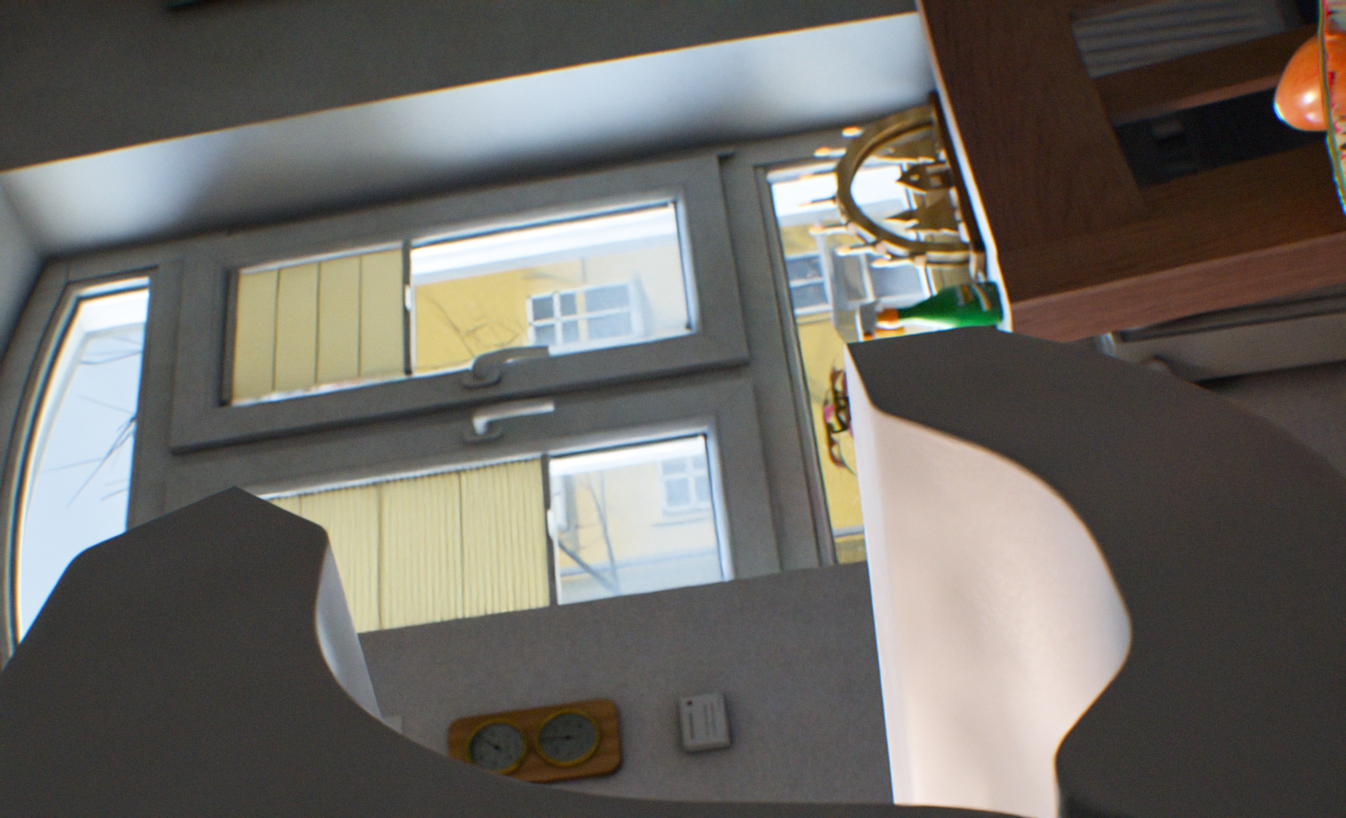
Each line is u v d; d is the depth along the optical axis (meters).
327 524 3.011
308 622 0.119
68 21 3.483
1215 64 0.951
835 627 2.486
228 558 0.137
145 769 0.106
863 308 2.935
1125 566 0.105
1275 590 0.100
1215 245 0.852
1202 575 0.103
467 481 2.997
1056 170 0.926
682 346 3.064
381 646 2.590
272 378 3.196
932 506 0.135
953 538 0.133
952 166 3.088
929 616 0.142
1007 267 0.878
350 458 3.053
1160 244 0.861
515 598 2.859
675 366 3.044
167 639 0.123
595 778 2.425
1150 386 0.131
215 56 3.346
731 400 2.987
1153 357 2.514
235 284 3.319
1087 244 0.873
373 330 3.218
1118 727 0.093
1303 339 2.501
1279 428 0.119
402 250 3.295
